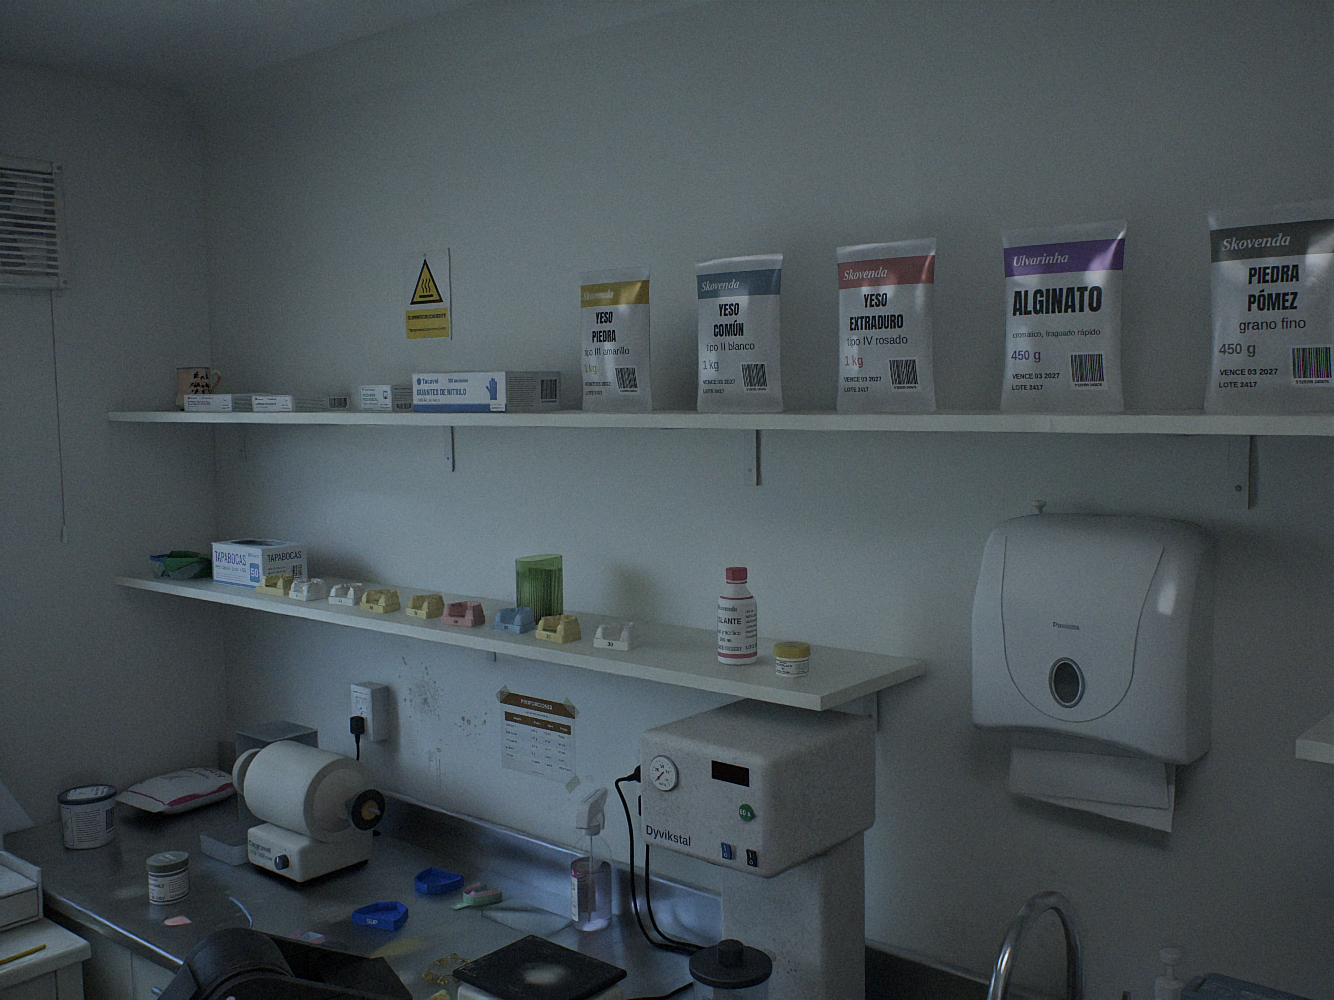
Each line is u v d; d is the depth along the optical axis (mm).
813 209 1918
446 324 2473
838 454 1922
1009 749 1777
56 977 2288
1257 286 1362
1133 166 1608
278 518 2902
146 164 2897
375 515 2669
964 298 1770
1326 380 1338
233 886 2409
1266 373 1370
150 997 2243
